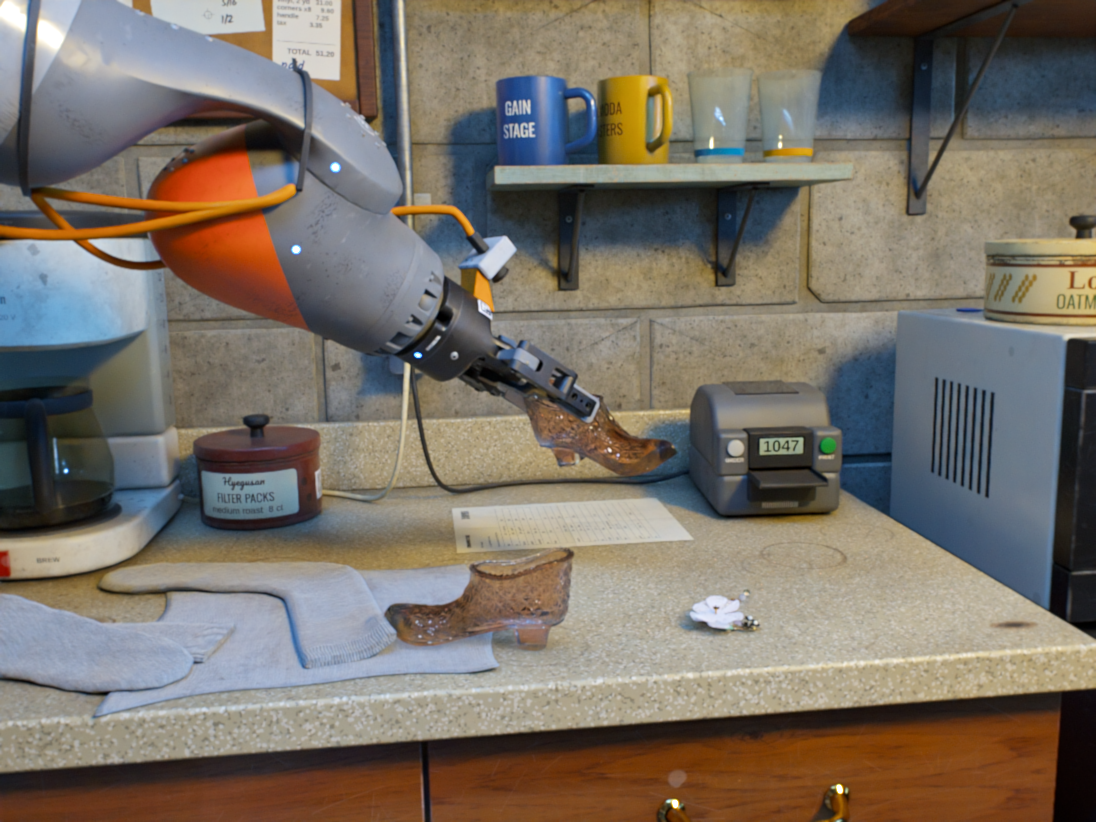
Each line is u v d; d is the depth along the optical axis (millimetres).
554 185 1119
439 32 1186
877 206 1285
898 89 1263
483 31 1192
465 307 781
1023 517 960
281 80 649
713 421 1100
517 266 1241
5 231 641
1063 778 881
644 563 944
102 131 593
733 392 1124
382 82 1187
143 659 718
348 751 710
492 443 1253
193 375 1215
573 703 697
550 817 737
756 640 760
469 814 729
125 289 975
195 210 650
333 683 700
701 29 1221
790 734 750
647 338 1282
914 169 1277
